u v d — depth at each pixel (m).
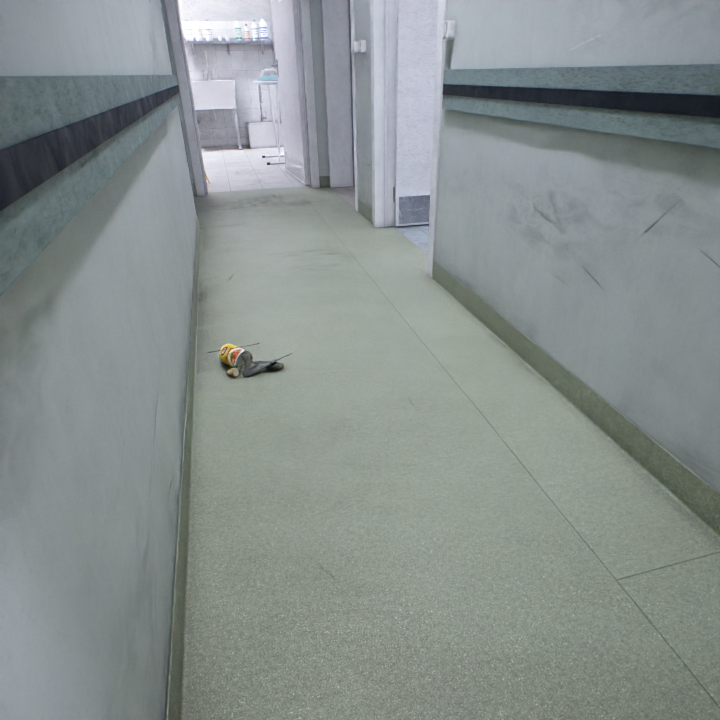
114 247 0.917
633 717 0.876
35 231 0.497
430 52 3.161
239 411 1.688
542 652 0.976
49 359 0.541
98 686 0.546
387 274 2.803
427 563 1.156
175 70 4.225
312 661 0.968
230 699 0.911
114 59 1.195
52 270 0.588
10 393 0.442
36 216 0.505
